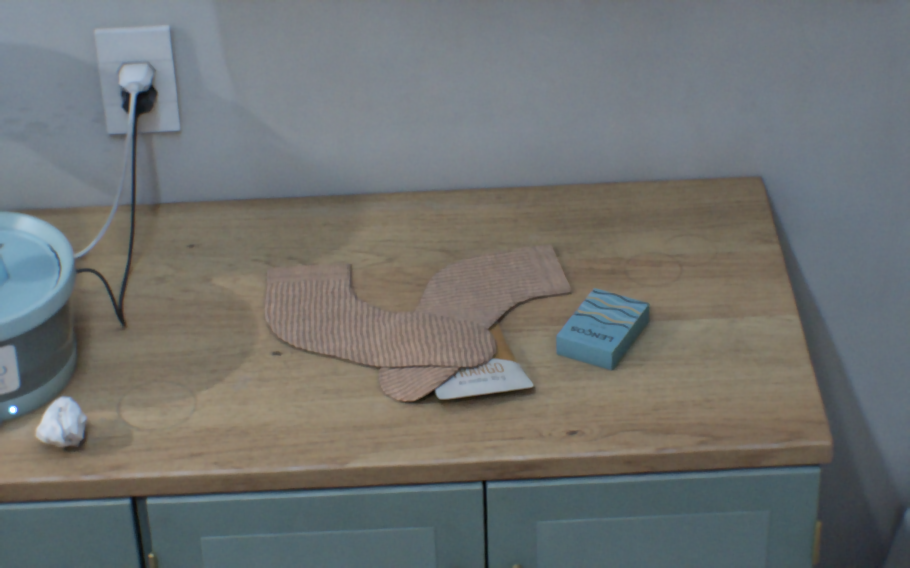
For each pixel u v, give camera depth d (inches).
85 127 93.90
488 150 95.32
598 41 92.49
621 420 83.77
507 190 96.00
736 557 85.23
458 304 89.41
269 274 91.35
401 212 94.91
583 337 86.33
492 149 95.30
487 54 92.65
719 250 92.13
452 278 90.79
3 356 82.83
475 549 84.50
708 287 90.15
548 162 95.77
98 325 89.27
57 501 82.77
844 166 96.45
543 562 84.98
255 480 82.37
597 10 91.66
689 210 94.45
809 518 84.27
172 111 93.20
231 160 95.11
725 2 91.67
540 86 93.62
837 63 93.51
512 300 89.52
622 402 84.60
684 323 88.33
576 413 84.17
